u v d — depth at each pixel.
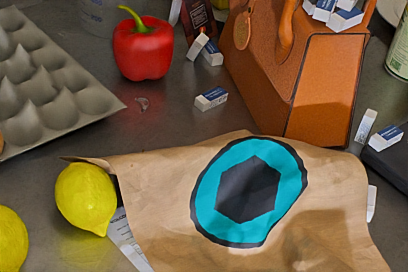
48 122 0.853
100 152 0.841
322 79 0.841
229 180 0.781
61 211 0.732
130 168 0.708
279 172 0.767
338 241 0.795
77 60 0.961
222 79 0.980
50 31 0.999
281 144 0.774
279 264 0.746
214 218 0.778
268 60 0.867
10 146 0.794
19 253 0.673
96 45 0.992
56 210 0.767
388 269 0.774
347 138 0.895
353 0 0.794
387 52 1.061
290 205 0.764
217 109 0.932
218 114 0.925
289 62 0.822
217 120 0.916
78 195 0.715
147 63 0.914
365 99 0.997
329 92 0.852
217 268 0.732
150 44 0.903
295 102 0.843
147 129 0.883
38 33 0.955
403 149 0.896
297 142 0.785
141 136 0.872
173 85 0.954
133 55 0.904
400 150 0.893
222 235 0.758
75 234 0.748
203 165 0.751
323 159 0.768
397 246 0.805
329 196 0.768
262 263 0.754
